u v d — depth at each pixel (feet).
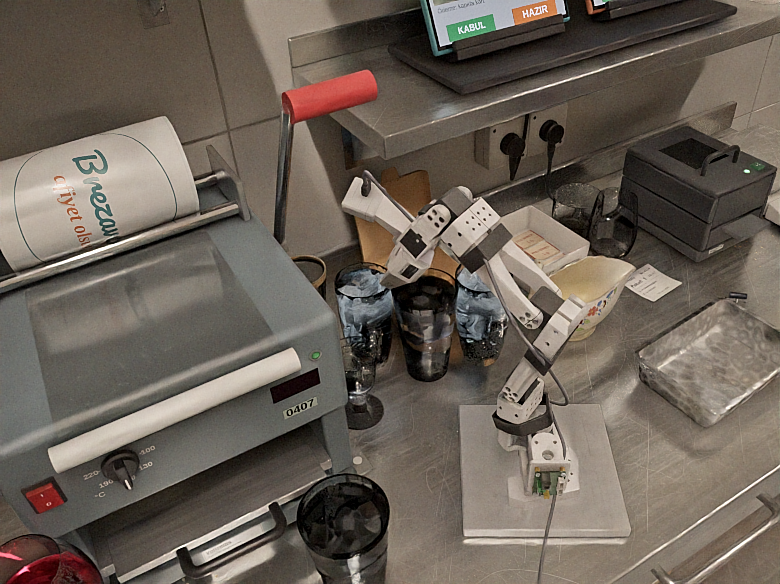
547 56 2.758
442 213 2.158
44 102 2.611
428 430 2.913
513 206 4.158
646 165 3.710
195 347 1.981
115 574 2.338
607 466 2.654
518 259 2.223
